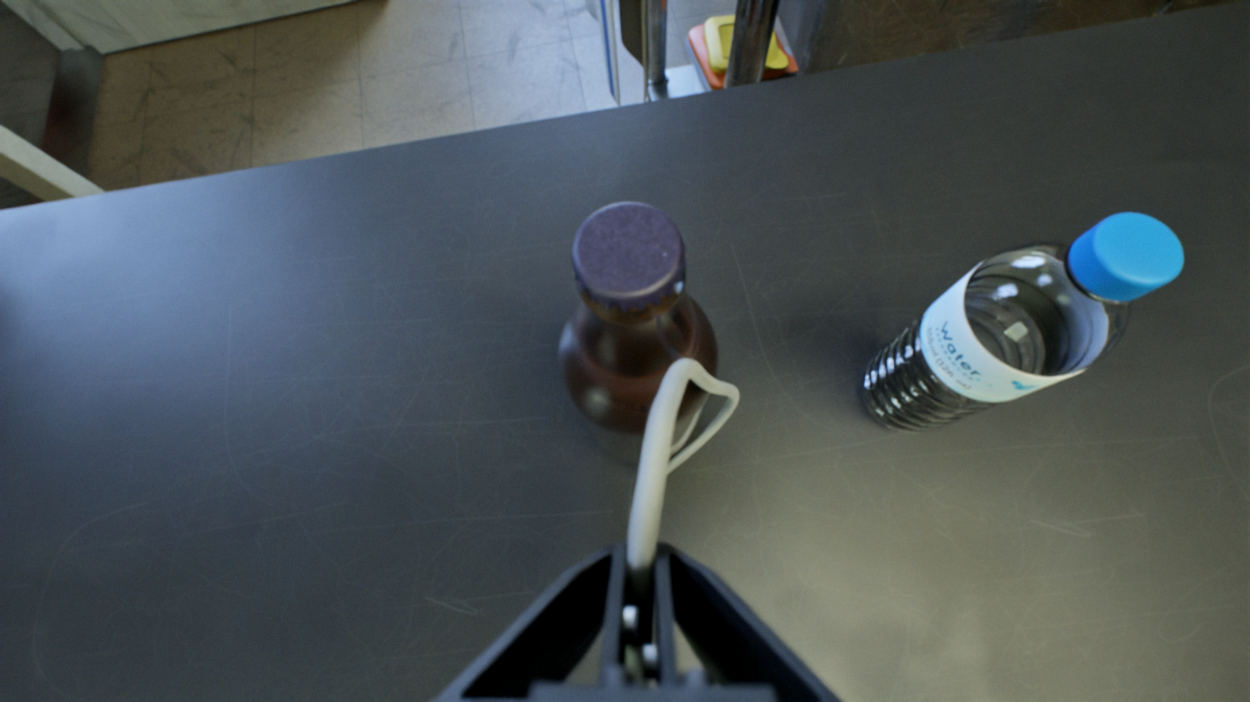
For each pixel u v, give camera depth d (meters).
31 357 0.374
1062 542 0.309
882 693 0.289
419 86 1.528
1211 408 0.329
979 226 0.374
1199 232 0.366
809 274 0.368
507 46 1.561
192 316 0.378
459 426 0.345
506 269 0.379
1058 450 0.325
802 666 0.084
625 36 0.758
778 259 0.373
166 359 0.369
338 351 0.365
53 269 0.395
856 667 0.293
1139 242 0.172
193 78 1.573
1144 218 0.175
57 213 0.411
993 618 0.298
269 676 0.304
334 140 1.480
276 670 0.305
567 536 0.321
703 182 0.395
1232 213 0.369
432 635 0.307
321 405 0.354
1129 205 0.374
